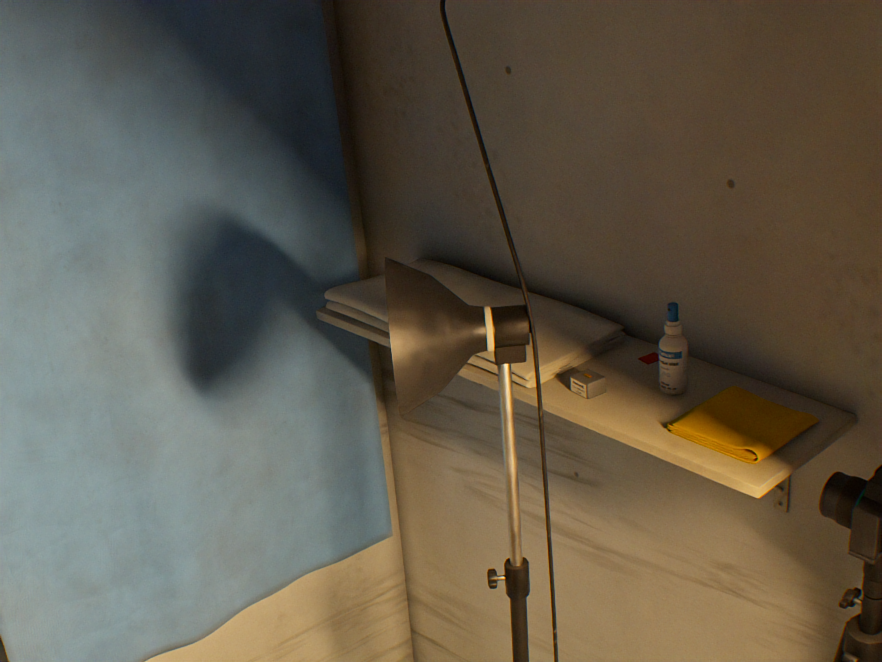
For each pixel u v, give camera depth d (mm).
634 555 2048
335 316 2109
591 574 2162
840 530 1645
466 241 2128
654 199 1737
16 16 1777
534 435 2163
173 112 1971
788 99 1473
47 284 1930
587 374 1729
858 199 1438
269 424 2270
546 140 1877
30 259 1897
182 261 2068
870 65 1346
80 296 1977
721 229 1652
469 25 1918
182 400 2129
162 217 2020
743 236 1623
